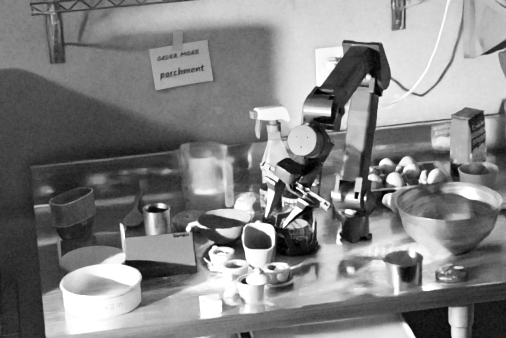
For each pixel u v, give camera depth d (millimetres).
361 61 3180
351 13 3634
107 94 3598
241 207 3485
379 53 3222
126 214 3529
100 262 3252
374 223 3396
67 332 2953
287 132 3708
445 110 3760
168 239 3210
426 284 3074
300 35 3631
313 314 3011
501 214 3405
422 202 3319
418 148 3732
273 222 3361
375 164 3726
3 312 3485
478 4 3599
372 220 3413
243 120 3678
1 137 3588
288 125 3702
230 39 3604
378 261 3195
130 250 3192
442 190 3326
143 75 3597
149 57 3585
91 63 3566
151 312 3019
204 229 3286
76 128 3612
